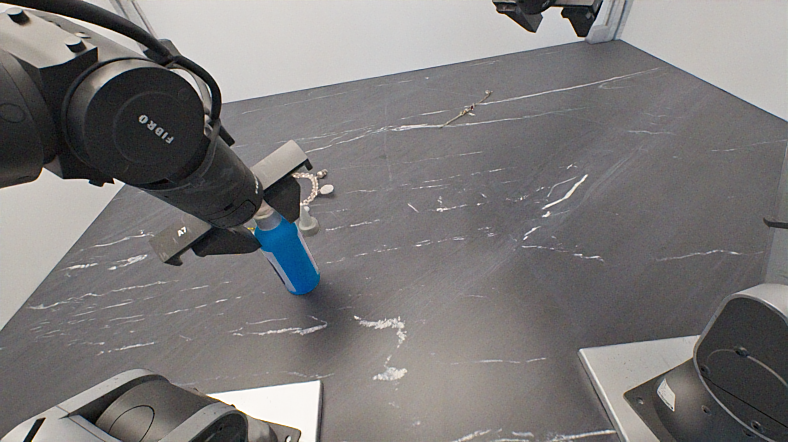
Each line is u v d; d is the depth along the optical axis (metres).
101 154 0.134
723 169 0.488
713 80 0.653
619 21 0.856
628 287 0.377
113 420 0.195
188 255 0.523
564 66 0.815
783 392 0.168
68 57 0.120
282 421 0.318
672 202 0.457
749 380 0.183
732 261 0.382
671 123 0.586
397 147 0.661
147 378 0.229
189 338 0.414
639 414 0.279
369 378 0.346
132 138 0.142
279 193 0.288
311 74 0.931
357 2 0.814
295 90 0.961
